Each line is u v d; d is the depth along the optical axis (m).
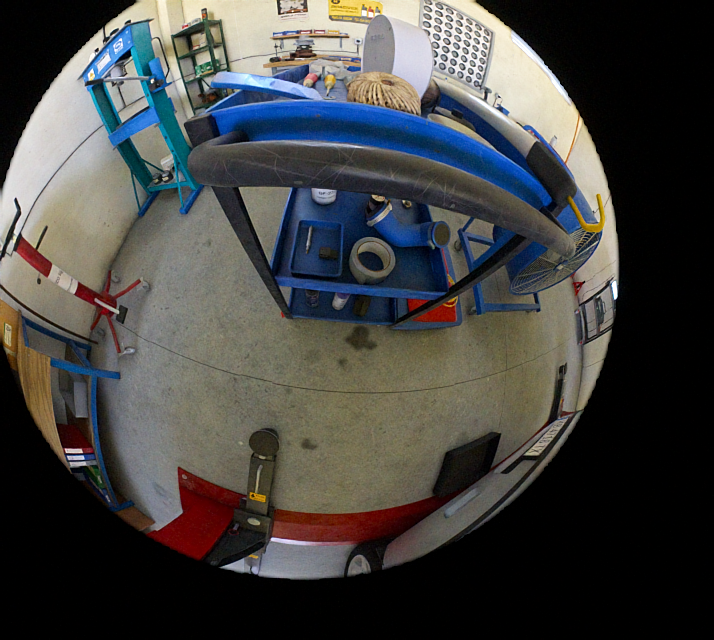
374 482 0.451
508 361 0.631
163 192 1.451
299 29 0.830
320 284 0.411
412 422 0.600
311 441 0.602
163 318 0.882
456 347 0.749
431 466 0.437
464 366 0.691
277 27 0.801
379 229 0.458
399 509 0.296
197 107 1.438
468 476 0.293
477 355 0.704
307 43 0.791
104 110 0.493
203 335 0.844
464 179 0.058
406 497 0.348
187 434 0.580
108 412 0.520
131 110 0.790
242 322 0.877
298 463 0.543
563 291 0.717
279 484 0.474
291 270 0.437
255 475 0.435
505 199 0.055
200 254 1.075
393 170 0.062
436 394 0.650
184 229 1.185
